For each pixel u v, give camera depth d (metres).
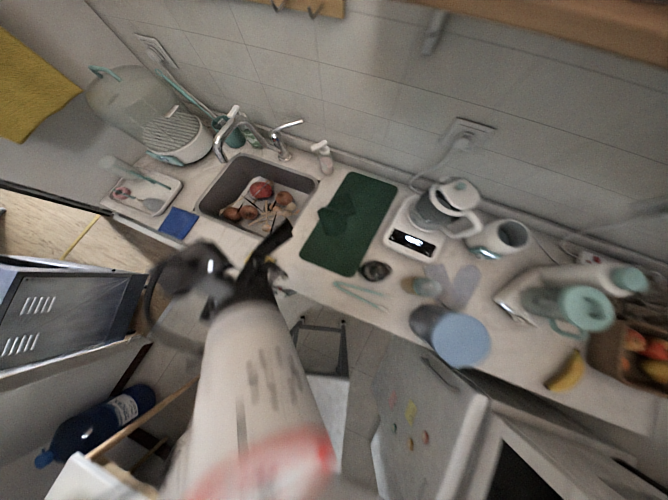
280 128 0.613
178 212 0.697
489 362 0.555
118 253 1.541
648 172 0.358
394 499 0.774
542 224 0.616
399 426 0.759
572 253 0.635
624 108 0.289
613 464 0.425
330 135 0.640
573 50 0.255
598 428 0.596
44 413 0.872
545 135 0.378
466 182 0.454
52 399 0.882
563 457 0.390
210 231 0.683
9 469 0.784
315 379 0.604
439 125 0.452
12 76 0.400
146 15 0.456
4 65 0.384
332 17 0.330
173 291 0.190
